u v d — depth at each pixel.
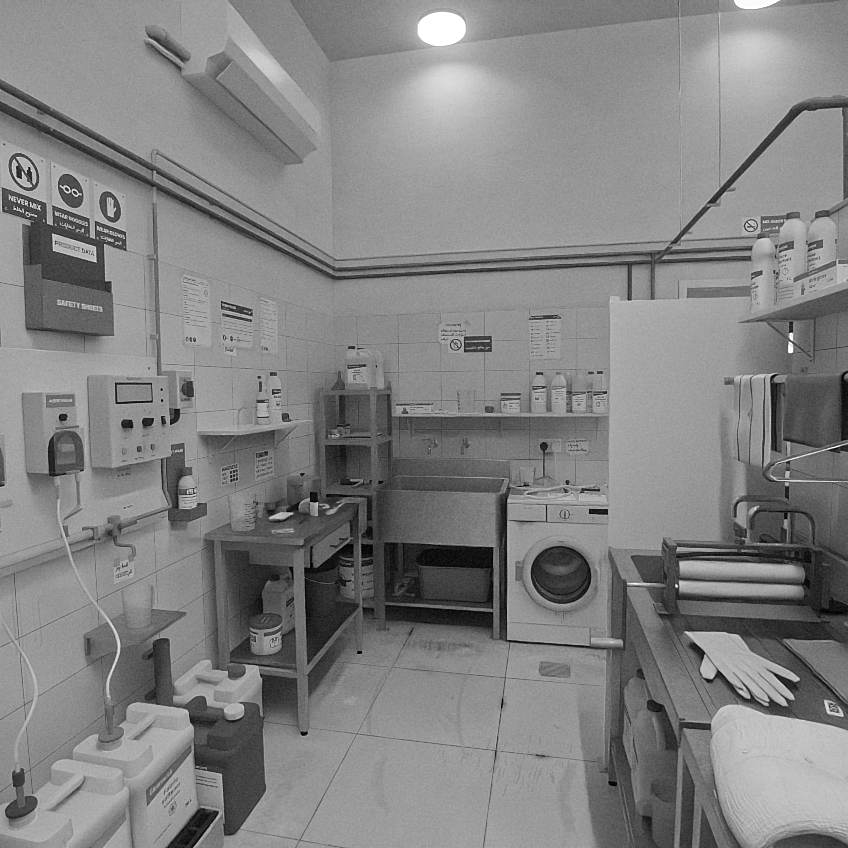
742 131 3.393
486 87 3.699
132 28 1.988
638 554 1.971
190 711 1.983
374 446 3.566
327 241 3.886
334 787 2.079
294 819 1.918
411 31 3.578
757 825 0.650
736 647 1.223
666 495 2.029
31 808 1.283
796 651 1.199
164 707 1.791
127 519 1.904
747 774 0.709
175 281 2.260
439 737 2.381
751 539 1.977
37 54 1.602
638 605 1.513
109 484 1.870
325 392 3.618
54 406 1.563
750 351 1.942
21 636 1.567
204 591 2.458
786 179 3.359
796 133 3.331
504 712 2.561
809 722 0.811
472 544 3.294
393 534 3.391
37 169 1.611
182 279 2.302
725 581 1.435
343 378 4.029
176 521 2.270
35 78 1.599
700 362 1.978
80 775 1.461
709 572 1.426
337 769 2.181
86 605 1.805
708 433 1.987
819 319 1.716
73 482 1.722
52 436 1.557
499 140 3.703
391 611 3.754
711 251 3.474
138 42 2.021
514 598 3.235
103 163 1.870
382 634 3.402
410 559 4.005
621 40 3.506
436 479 3.857
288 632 2.751
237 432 2.377
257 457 2.923
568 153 3.617
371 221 3.918
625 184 3.556
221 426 2.597
